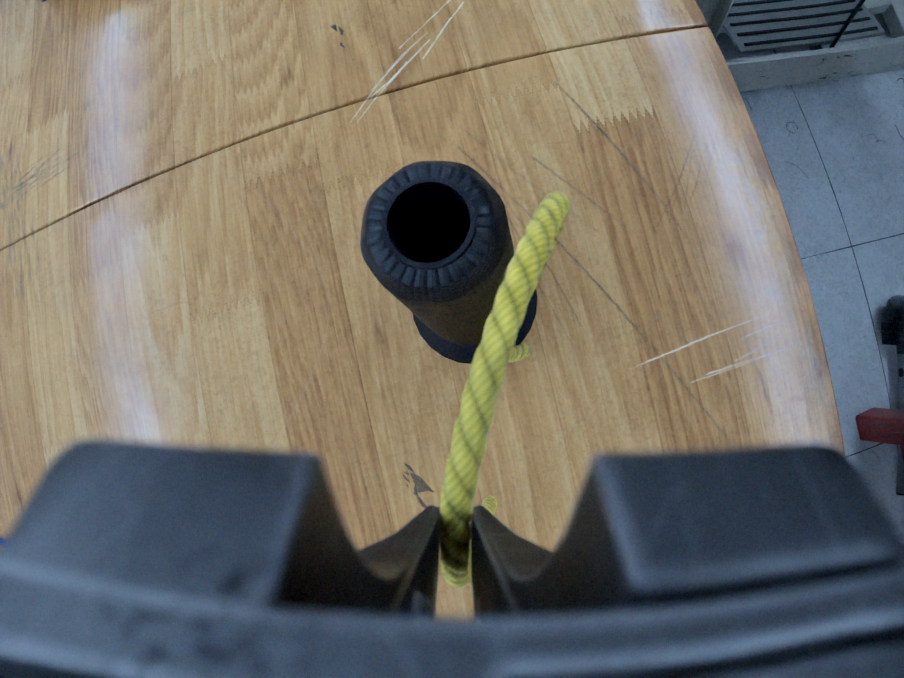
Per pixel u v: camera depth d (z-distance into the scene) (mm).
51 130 379
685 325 300
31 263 369
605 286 309
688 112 310
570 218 315
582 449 303
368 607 52
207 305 341
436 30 337
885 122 994
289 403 328
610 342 305
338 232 333
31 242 371
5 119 391
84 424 349
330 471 321
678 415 297
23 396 360
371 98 339
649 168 311
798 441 285
